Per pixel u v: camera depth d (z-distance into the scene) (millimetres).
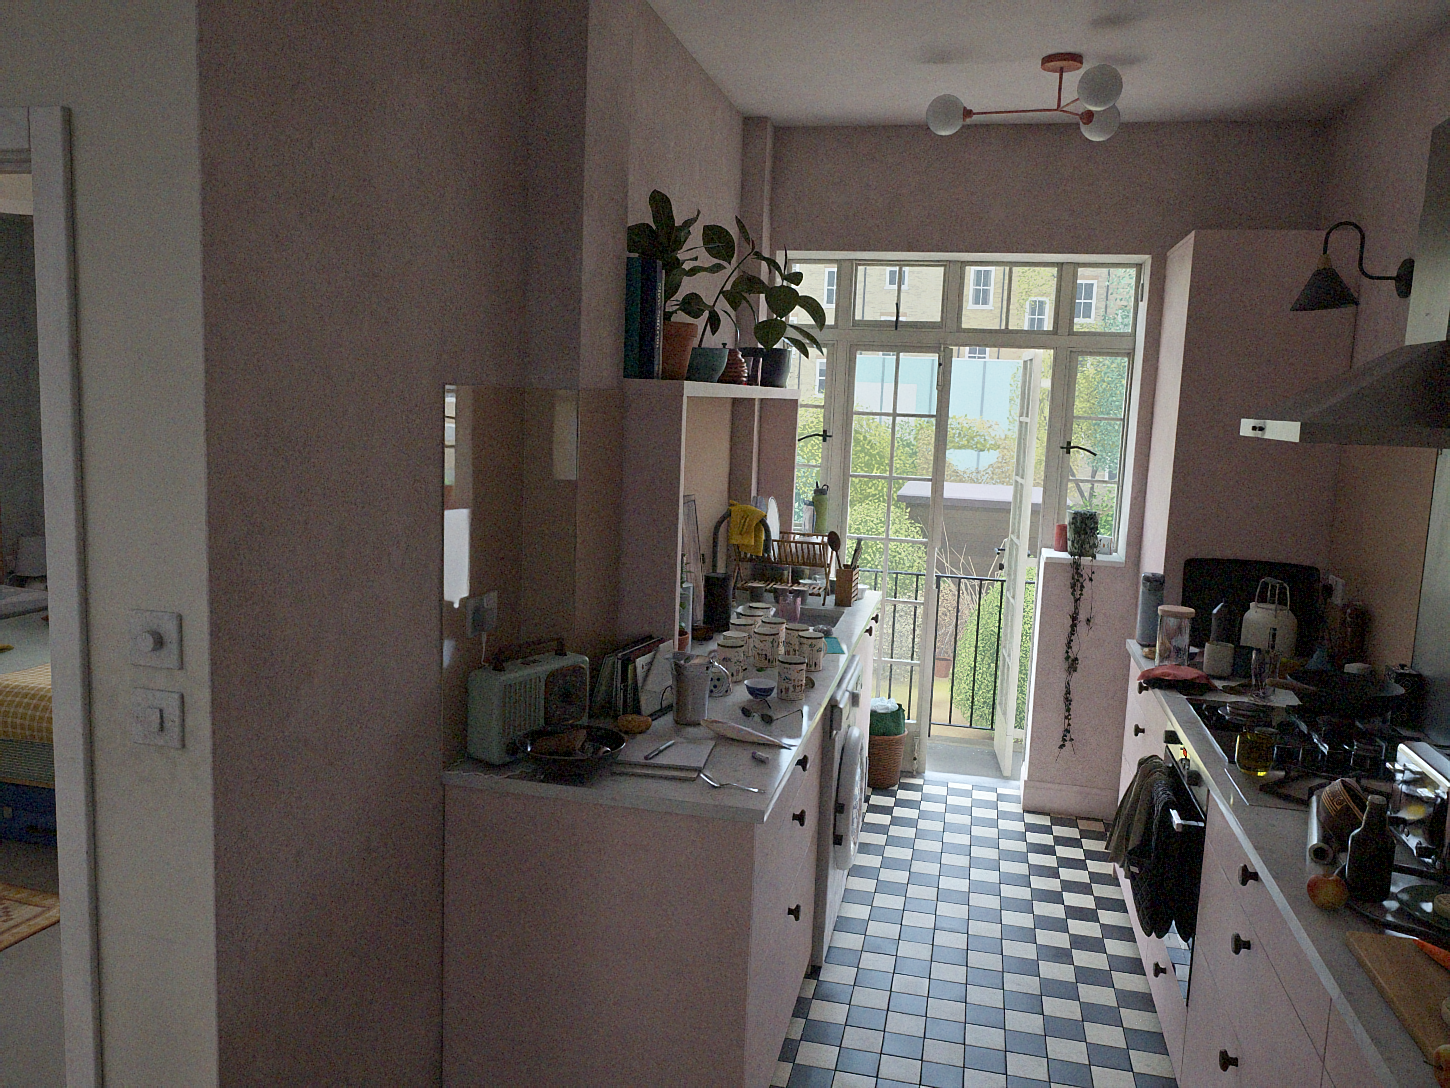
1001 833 4525
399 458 2133
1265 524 3901
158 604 1648
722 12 3321
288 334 1768
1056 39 3443
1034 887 4030
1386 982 1612
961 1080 2865
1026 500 5010
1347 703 2890
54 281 1604
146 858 1707
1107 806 4718
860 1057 2948
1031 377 5146
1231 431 3891
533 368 2679
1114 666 4657
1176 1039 2828
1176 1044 2824
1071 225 4494
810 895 3249
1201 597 3952
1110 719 4686
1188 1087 2656
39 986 3125
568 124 2590
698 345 3734
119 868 1720
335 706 1974
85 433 1642
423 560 2253
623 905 2346
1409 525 3167
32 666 4252
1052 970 3443
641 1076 2384
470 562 2454
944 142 4565
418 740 2285
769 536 4205
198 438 1600
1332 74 3681
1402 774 2189
